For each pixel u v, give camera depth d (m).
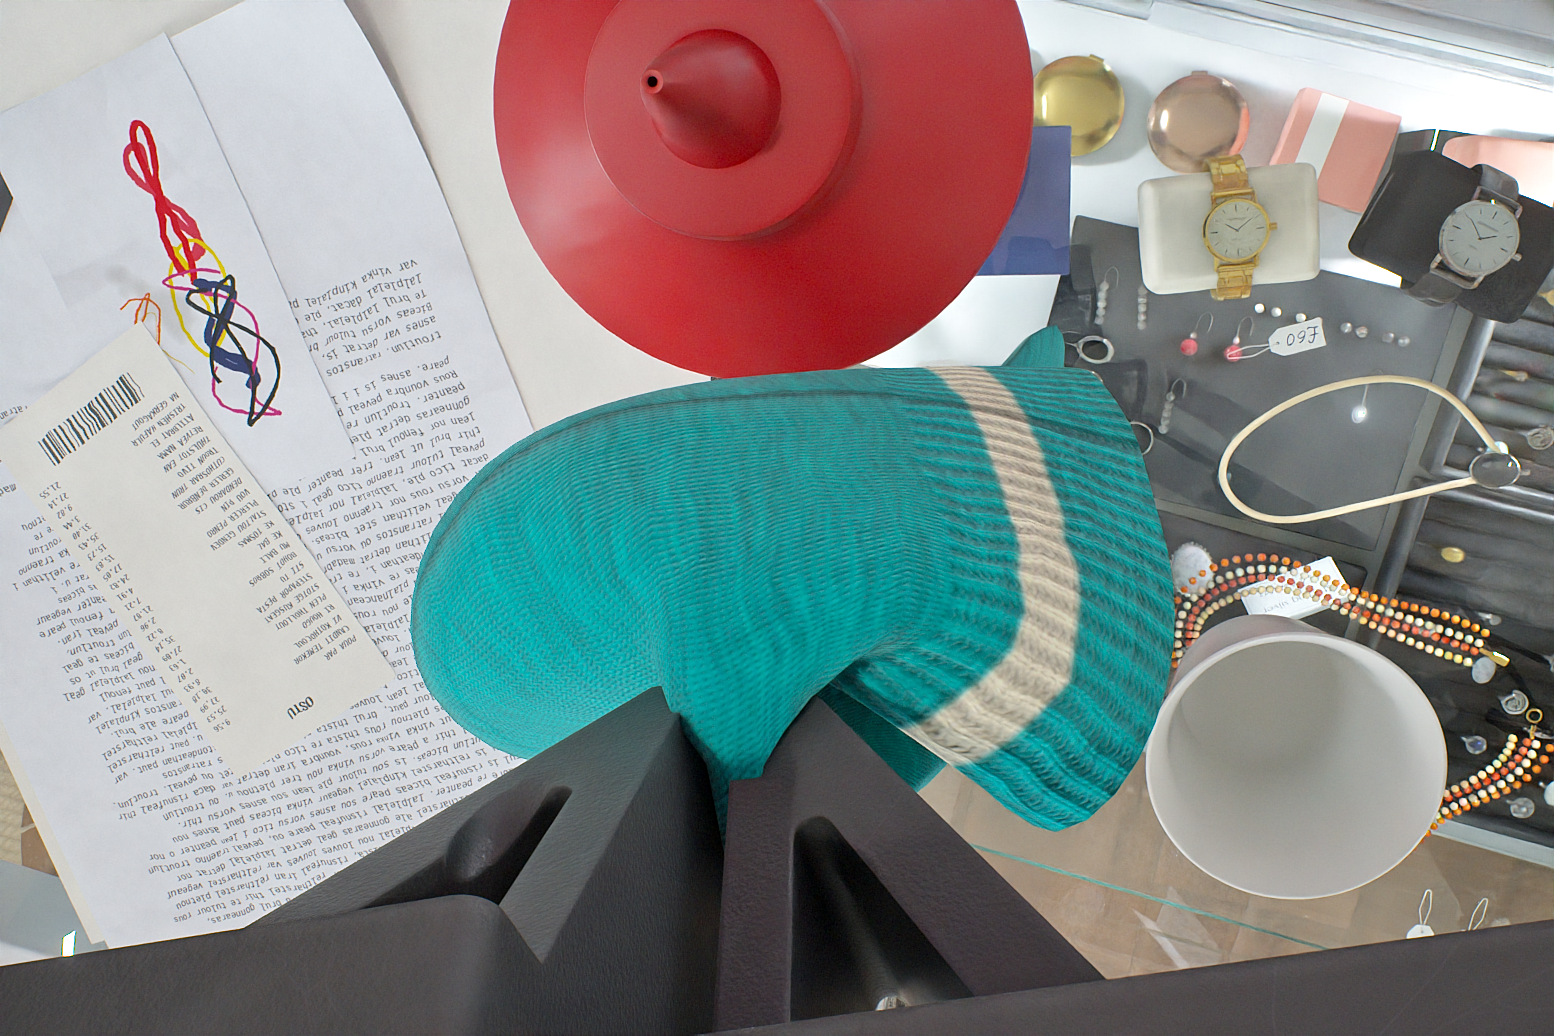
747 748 0.102
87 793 0.457
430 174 0.396
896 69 0.181
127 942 0.467
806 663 0.104
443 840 0.091
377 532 0.423
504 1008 0.066
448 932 0.066
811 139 0.174
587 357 0.402
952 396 0.138
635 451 0.122
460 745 0.434
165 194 0.410
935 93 0.185
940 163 0.188
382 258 0.404
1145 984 0.055
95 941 0.468
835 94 0.172
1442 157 0.575
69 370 0.427
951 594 0.110
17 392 0.432
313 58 0.390
